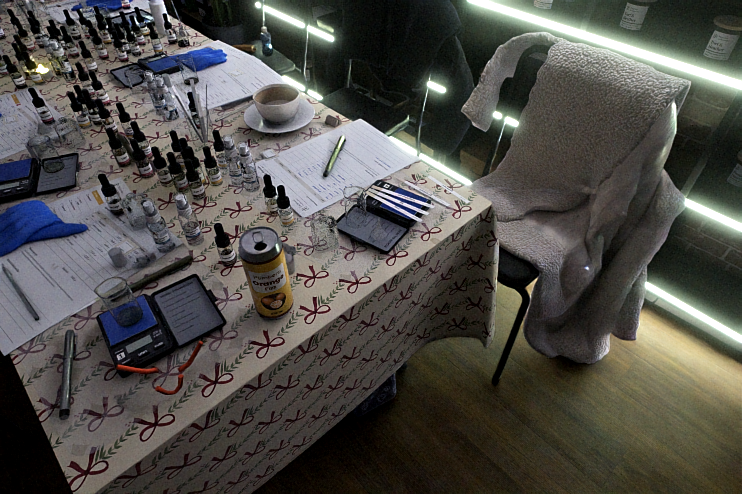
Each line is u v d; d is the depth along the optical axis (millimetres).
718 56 1199
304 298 750
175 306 735
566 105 1186
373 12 1616
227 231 858
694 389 1441
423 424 1368
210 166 912
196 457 666
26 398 1429
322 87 2590
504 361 1370
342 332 769
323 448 1321
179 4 3285
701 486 1248
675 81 1028
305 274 786
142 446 589
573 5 1505
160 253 817
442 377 1472
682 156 1527
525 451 1313
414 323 993
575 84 1149
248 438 740
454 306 1056
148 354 662
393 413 1391
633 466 1284
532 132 1287
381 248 820
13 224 842
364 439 1338
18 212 863
